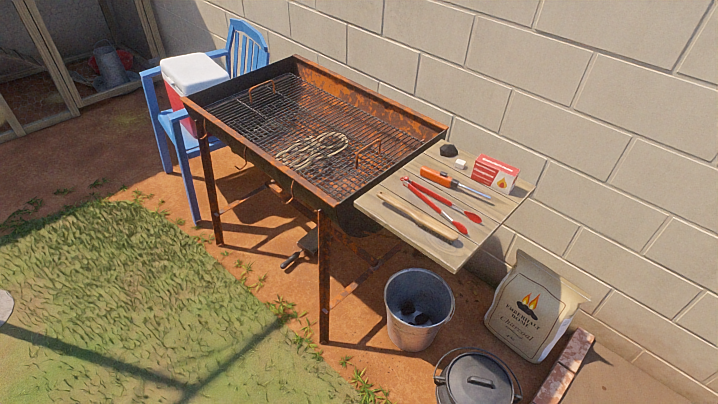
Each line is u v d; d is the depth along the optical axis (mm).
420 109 1757
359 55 1845
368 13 1691
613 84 1202
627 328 1589
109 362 1679
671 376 1559
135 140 2779
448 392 1403
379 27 1688
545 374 1701
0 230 2171
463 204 1235
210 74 1955
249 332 1793
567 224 1542
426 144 1444
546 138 1429
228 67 2326
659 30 1065
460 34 1457
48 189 2408
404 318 1859
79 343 1733
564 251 1613
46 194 2377
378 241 2196
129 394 1591
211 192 1906
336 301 1658
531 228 1667
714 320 1341
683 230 1269
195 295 1919
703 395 1505
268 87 1821
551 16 1224
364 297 1942
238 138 1419
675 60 1073
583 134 1334
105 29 3660
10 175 2486
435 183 1300
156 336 1766
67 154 2648
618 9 1103
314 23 1944
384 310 1895
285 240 2181
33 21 2510
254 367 1682
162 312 1850
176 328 1796
